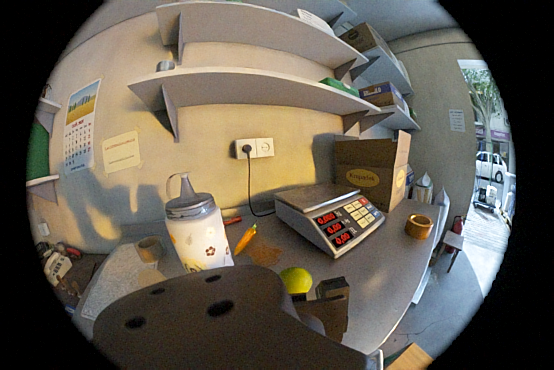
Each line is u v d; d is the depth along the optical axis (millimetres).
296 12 353
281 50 583
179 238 136
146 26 237
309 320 72
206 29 341
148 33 267
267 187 671
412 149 1189
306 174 758
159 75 223
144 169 430
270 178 671
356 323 126
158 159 453
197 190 540
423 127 979
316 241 351
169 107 355
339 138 705
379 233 361
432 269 587
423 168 1083
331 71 750
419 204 458
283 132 665
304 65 658
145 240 329
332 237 326
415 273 165
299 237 429
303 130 712
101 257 293
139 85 215
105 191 344
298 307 84
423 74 705
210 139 533
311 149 750
